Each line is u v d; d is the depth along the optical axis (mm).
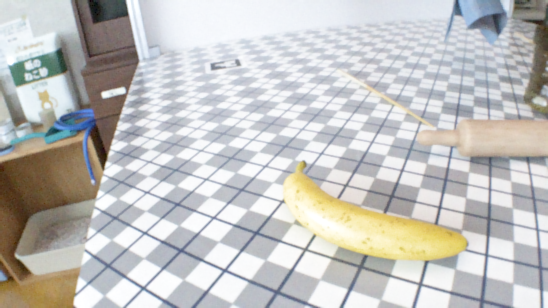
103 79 994
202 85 644
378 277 243
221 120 500
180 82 676
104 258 281
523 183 311
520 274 221
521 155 340
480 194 306
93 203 1598
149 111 561
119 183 382
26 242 1389
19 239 1399
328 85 583
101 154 1213
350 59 706
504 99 488
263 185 356
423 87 547
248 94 579
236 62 756
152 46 902
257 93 579
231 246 285
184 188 363
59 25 1214
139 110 571
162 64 820
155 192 361
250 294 242
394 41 822
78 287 253
